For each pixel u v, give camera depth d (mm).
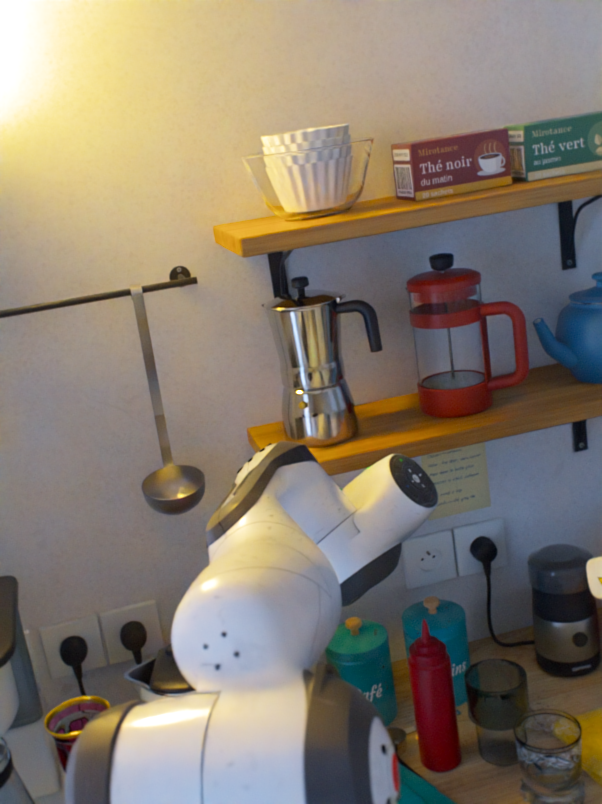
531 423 1294
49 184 1275
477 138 1257
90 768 631
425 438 1263
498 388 1324
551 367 1490
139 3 1249
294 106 1326
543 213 1449
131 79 1268
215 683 663
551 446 1546
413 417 1351
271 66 1306
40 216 1282
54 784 1295
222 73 1293
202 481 1352
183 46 1274
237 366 1393
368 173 1372
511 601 1597
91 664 1437
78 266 1308
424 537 1519
